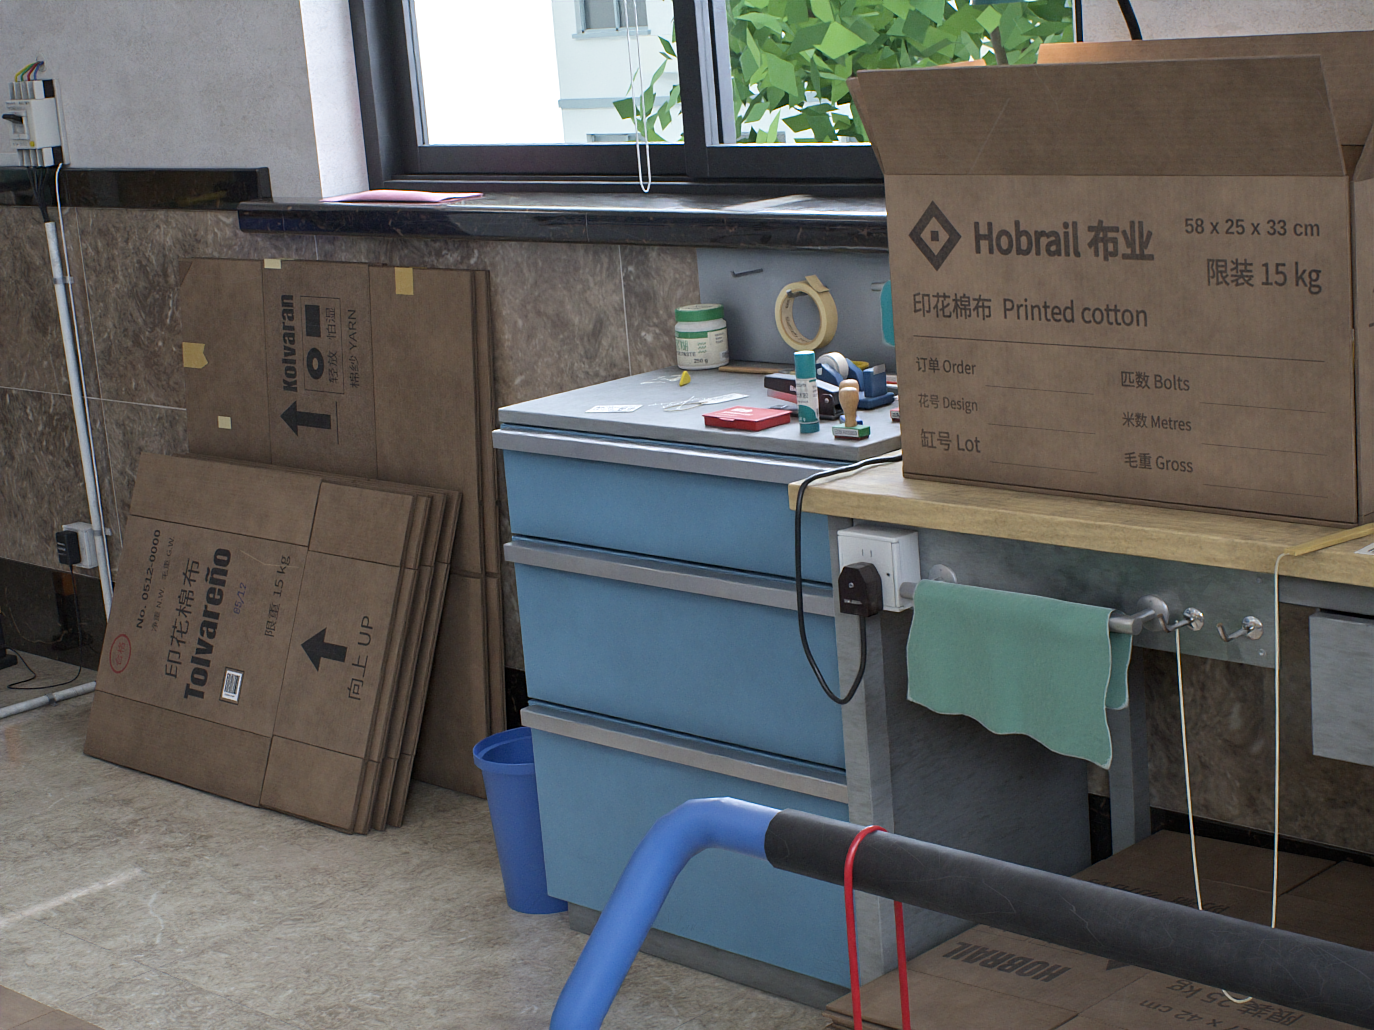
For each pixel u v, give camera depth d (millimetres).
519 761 3889
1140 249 2562
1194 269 2521
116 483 5167
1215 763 3327
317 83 4456
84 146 5014
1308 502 2485
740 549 3247
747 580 3229
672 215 3744
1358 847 3195
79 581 5352
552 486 3488
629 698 3469
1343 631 2419
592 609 3484
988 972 2950
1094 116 2543
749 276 3712
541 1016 3429
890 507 2779
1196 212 2505
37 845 4304
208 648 4558
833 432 3123
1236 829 3320
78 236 5065
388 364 4359
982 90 2624
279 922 3855
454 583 4307
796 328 3618
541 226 3957
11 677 5397
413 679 4234
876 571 2796
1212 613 2539
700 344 3700
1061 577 2668
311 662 4345
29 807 4511
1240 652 2525
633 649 3441
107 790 4570
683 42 3922
